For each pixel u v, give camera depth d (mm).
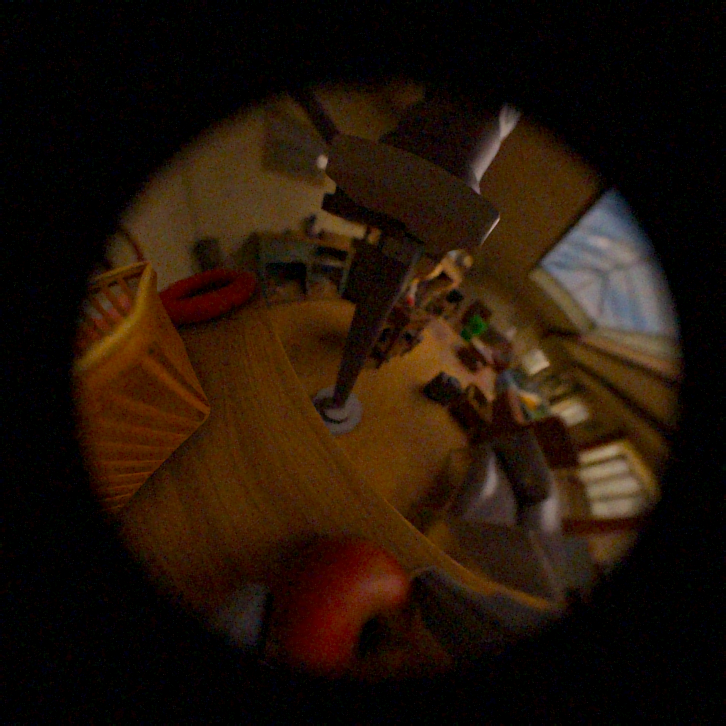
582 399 1906
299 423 84
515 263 1759
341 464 80
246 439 62
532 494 390
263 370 92
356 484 76
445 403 1333
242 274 110
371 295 250
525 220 629
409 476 795
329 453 82
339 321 1483
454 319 4982
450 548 511
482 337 4543
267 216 577
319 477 70
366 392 1069
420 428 1072
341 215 110
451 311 3157
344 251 1273
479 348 1967
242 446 58
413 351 1738
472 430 1338
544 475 380
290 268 1191
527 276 1777
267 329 116
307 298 1419
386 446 872
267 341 108
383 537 58
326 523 54
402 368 1429
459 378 1898
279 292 1137
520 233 904
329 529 52
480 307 4105
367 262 1344
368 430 893
